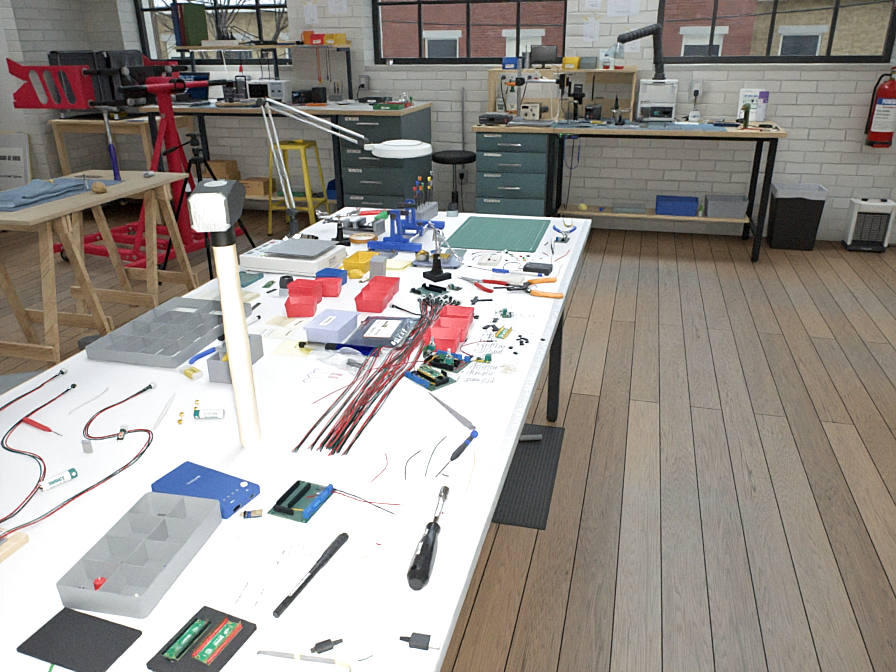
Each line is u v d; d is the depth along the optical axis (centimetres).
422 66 519.7
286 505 93.5
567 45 488.6
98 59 522.6
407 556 84.4
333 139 482.7
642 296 389.3
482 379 128.2
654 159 501.8
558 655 163.3
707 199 475.4
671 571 188.6
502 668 160.1
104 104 396.5
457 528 89.2
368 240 215.0
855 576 186.1
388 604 77.3
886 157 463.3
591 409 271.4
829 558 192.6
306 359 137.1
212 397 122.8
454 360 133.6
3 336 345.9
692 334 338.8
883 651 163.3
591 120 482.3
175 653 69.9
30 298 397.3
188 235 447.1
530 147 455.4
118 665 70.1
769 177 425.1
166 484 96.0
